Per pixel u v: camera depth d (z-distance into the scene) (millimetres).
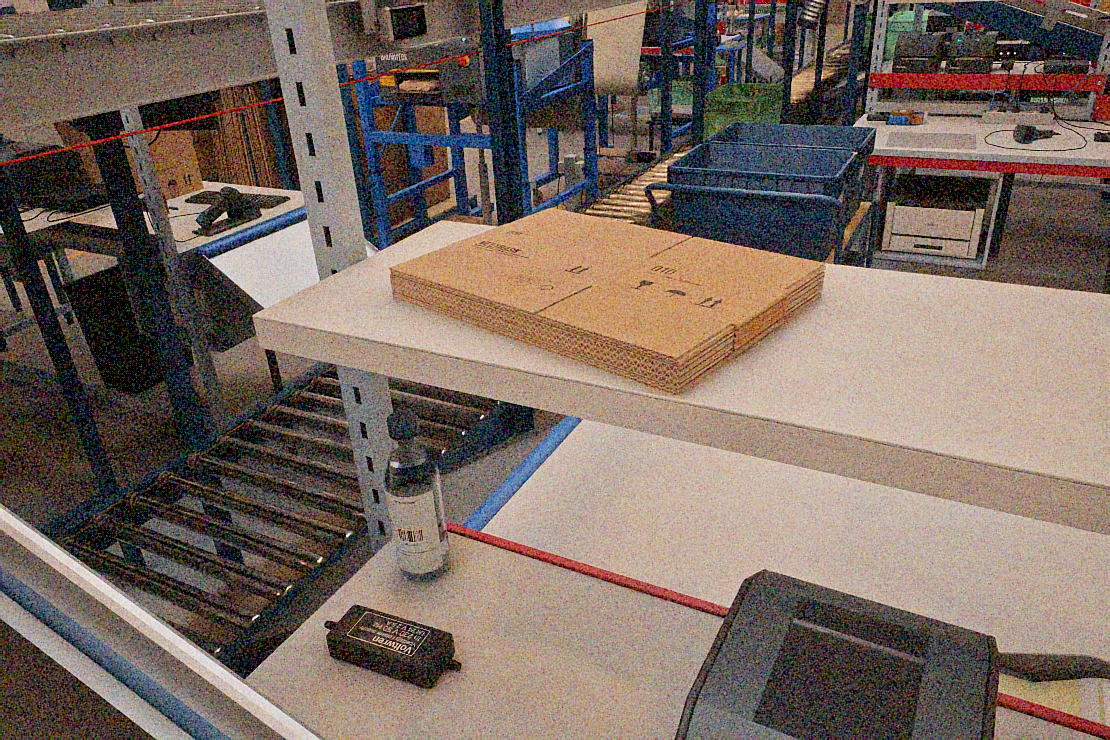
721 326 637
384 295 819
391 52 1750
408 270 787
